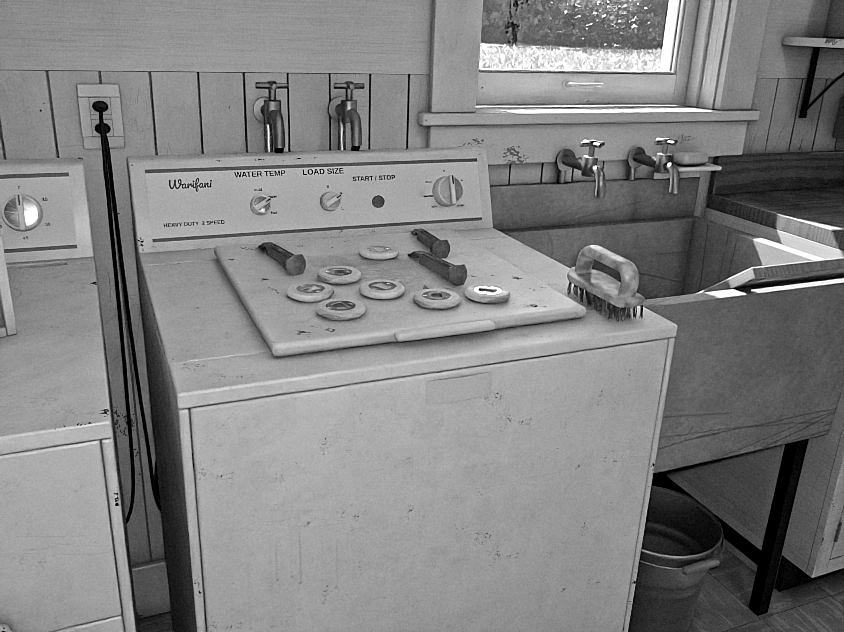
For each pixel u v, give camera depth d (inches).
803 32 78.16
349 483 38.72
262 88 59.61
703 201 80.54
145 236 52.92
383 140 64.81
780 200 78.29
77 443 31.10
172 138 58.31
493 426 41.09
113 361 62.27
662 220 76.81
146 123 57.27
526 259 54.81
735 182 80.24
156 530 68.80
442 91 64.52
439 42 63.01
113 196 56.05
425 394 38.70
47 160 51.27
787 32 77.37
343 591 40.89
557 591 47.40
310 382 35.96
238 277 46.26
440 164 61.05
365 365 37.13
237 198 55.18
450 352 38.96
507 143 68.64
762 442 63.25
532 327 42.58
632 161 73.98
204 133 59.07
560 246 72.74
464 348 39.50
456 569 43.52
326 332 38.73
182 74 57.09
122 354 59.87
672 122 74.81
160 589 70.21
